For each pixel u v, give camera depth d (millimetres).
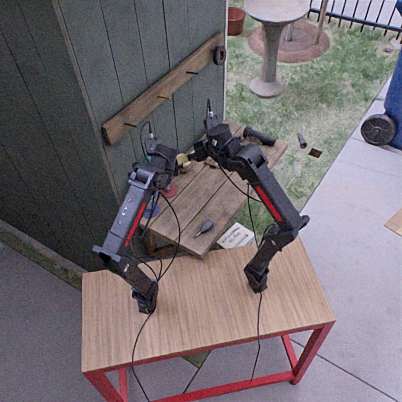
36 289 2303
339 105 3313
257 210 2621
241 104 3415
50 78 1124
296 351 2053
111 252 978
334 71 3682
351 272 2342
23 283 2329
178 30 1332
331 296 2246
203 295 1399
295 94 3455
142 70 1261
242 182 1620
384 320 2154
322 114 3307
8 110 1420
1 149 1723
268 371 1992
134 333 1316
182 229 1472
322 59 3825
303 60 3801
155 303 1350
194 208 1536
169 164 1060
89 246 2002
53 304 2241
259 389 1939
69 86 1099
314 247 2457
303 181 2810
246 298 1390
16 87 1269
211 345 1291
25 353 2072
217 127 1008
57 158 1472
